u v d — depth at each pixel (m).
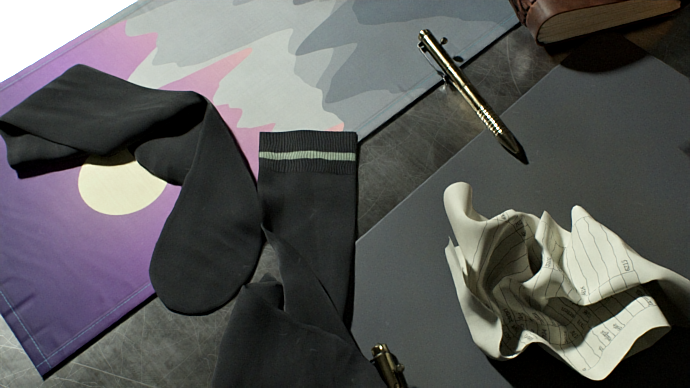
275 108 0.595
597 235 0.484
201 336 0.511
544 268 0.468
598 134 0.564
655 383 0.475
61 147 0.578
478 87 0.596
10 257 0.546
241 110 0.596
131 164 0.578
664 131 0.562
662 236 0.522
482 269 0.468
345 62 0.613
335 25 0.632
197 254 0.535
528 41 0.615
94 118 0.589
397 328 0.501
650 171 0.546
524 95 0.585
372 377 0.477
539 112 0.576
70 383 0.502
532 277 0.479
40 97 0.597
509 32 0.620
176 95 0.591
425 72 0.603
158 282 0.527
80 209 0.561
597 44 0.604
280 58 0.619
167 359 0.505
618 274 0.457
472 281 0.472
